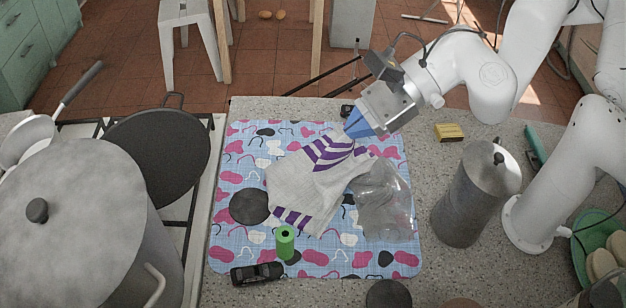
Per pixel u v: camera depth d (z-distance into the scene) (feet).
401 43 7.789
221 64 6.564
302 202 2.100
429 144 2.401
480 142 1.707
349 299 1.868
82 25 8.504
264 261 1.971
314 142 2.338
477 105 1.621
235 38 7.790
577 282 1.860
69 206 1.261
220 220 2.095
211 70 7.195
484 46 1.512
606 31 1.255
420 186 2.225
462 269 1.941
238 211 2.099
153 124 2.398
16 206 1.263
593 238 2.003
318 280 1.923
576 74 7.464
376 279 1.922
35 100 7.006
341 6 6.734
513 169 1.610
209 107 6.630
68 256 1.161
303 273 1.937
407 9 8.695
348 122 1.885
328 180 2.132
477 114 1.740
